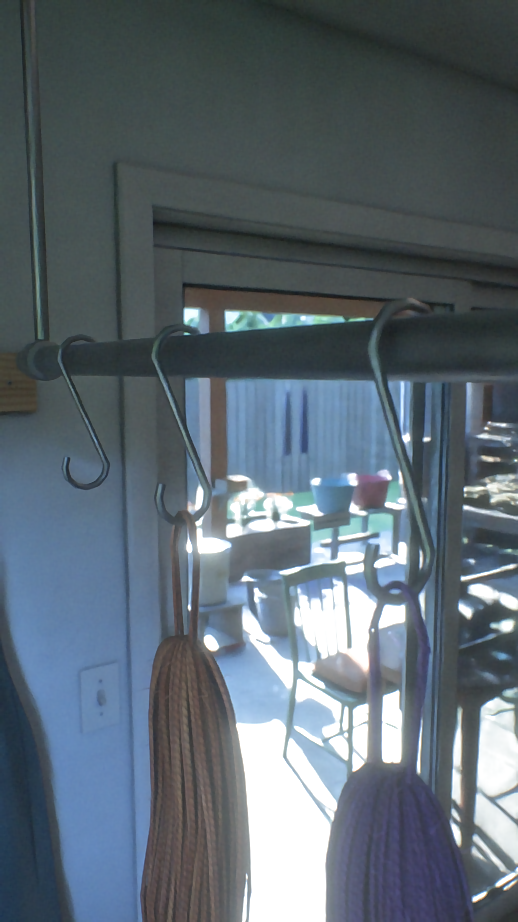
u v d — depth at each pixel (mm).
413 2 1252
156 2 1139
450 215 1580
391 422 205
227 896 325
